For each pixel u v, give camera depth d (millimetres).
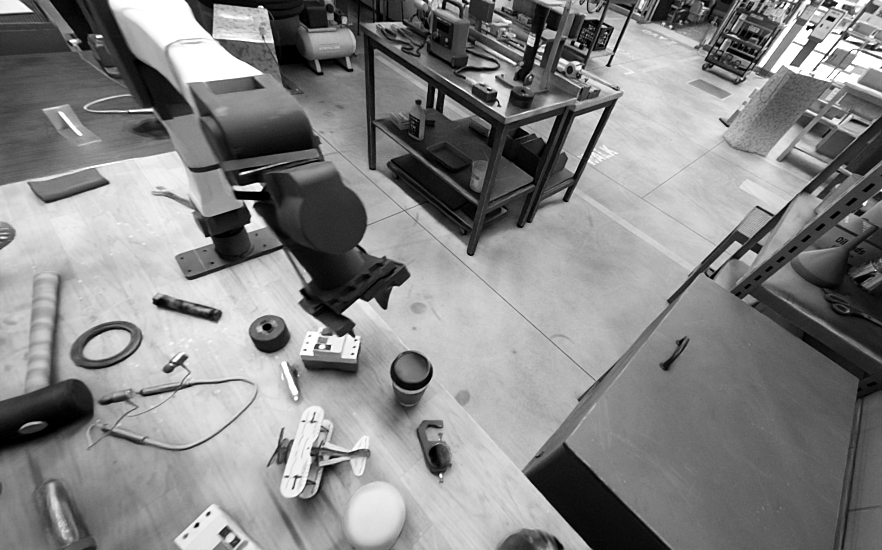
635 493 618
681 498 629
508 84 1733
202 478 489
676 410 742
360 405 593
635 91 4865
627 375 773
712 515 621
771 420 773
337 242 292
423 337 1747
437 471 545
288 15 2491
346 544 475
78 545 403
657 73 5672
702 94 5421
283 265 743
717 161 3881
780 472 699
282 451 490
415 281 1962
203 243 738
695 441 705
